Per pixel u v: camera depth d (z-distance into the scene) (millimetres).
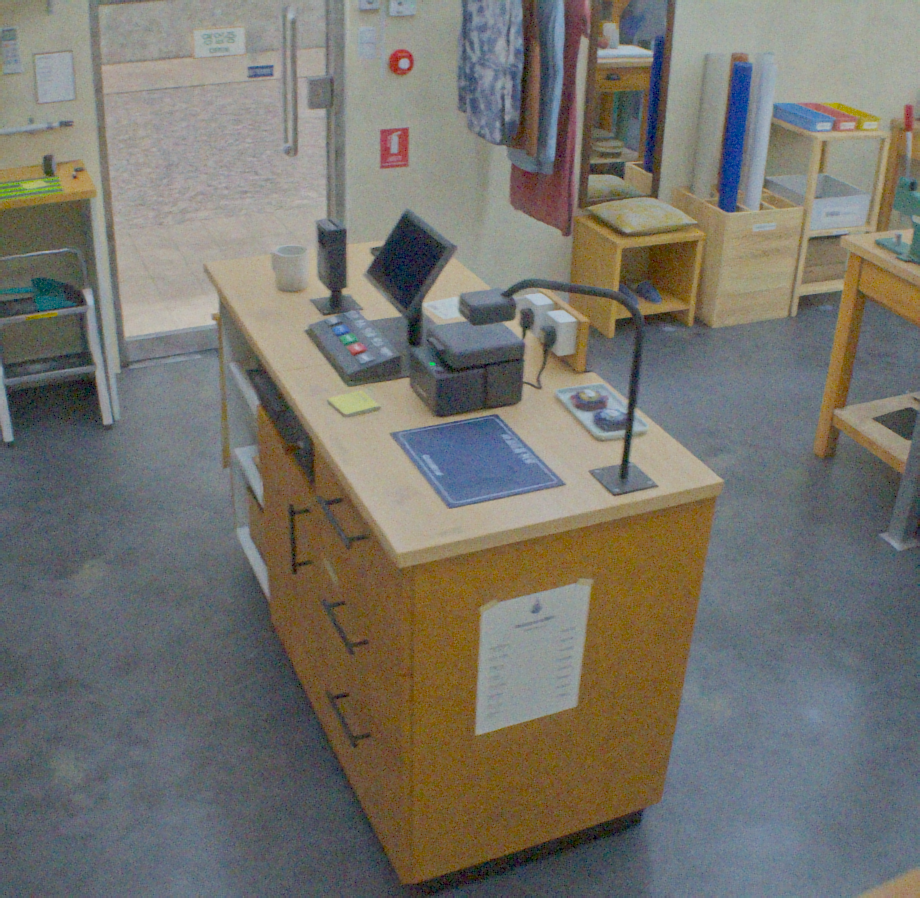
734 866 2365
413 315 2301
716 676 2927
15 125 3775
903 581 3317
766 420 4205
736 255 4814
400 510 1903
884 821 2474
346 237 2552
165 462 3787
